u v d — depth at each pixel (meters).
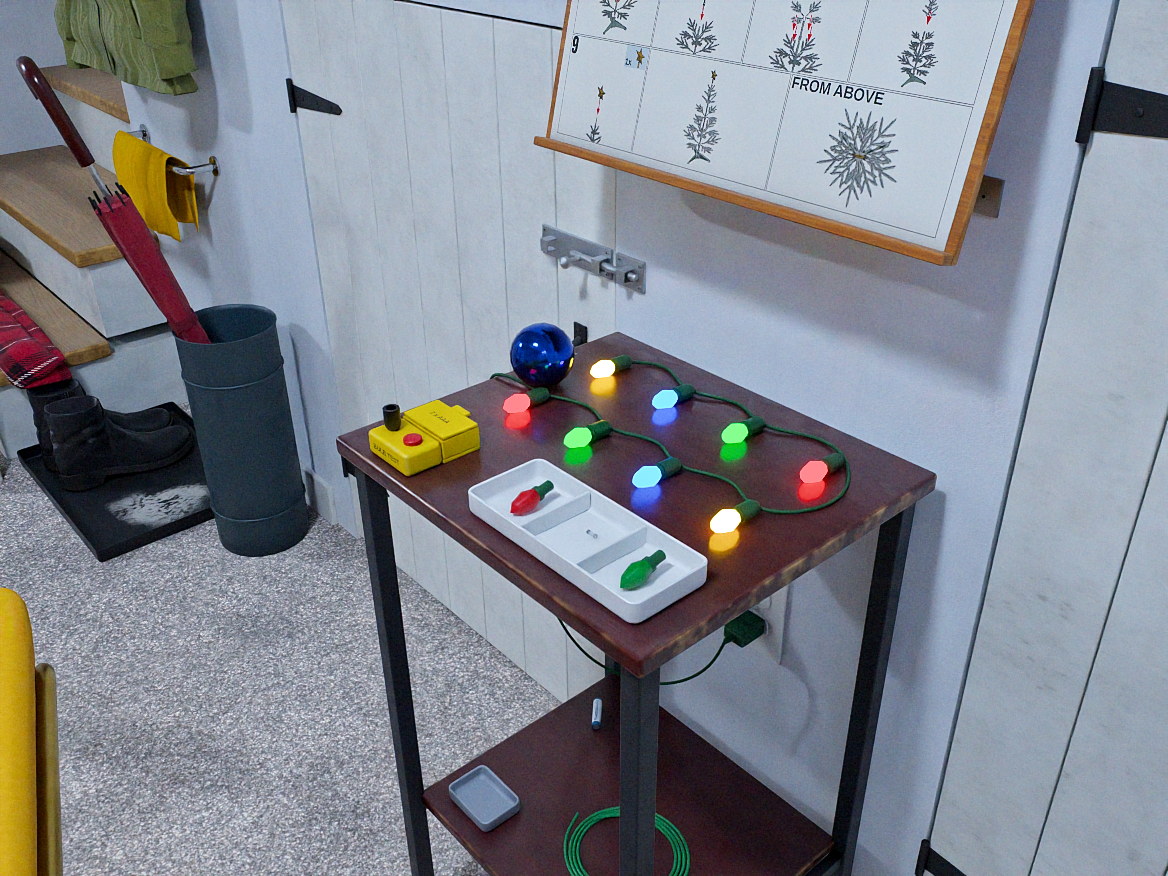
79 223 2.263
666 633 0.694
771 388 1.002
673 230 1.031
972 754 0.968
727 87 0.831
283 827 1.368
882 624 0.930
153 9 1.574
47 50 2.750
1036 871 0.957
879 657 0.949
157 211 1.894
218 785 1.429
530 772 1.169
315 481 1.956
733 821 1.108
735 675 1.198
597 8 0.924
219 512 1.853
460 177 1.283
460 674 1.614
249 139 1.700
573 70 0.955
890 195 0.738
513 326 1.305
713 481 0.856
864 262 0.873
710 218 0.988
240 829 1.365
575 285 1.182
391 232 1.457
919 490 0.851
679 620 0.705
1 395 2.127
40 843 0.651
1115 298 0.727
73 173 2.602
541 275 1.225
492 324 1.340
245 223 1.828
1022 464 0.826
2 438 2.159
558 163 1.133
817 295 0.922
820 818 1.168
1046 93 0.713
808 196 0.787
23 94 2.751
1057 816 0.917
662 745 1.202
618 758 1.185
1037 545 0.841
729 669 1.203
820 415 0.967
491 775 1.149
